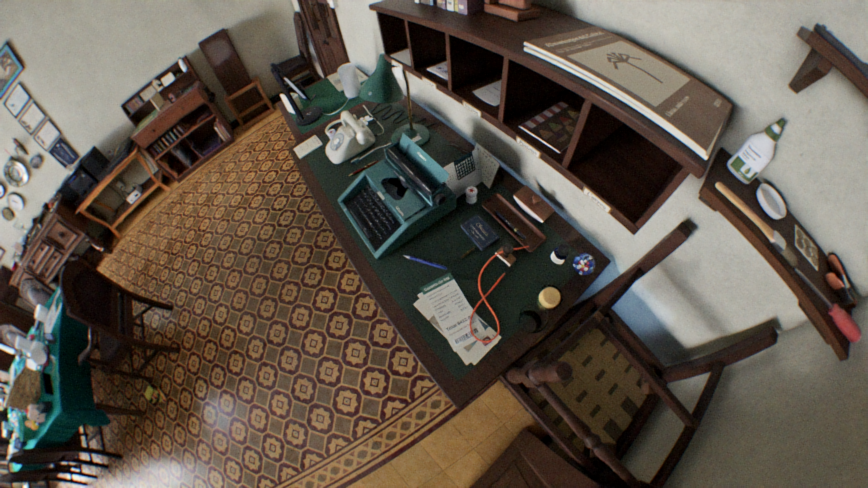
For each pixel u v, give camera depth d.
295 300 1.526
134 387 1.062
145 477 0.697
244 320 1.443
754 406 0.300
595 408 0.645
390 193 0.952
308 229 1.803
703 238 0.500
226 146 2.417
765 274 0.377
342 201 0.927
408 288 0.784
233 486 0.862
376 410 1.202
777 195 0.289
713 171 0.335
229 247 1.740
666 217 0.571
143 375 1.132
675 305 0.670
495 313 0.737
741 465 0.220
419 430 1.149
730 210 0.294
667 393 0.433
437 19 0.432
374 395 1.244
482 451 1.084
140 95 1.516
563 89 0.534
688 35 0.310
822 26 0.096
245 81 2.236
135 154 1.599
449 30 0.409
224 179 2.150
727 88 0.305
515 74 0.405
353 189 0.926
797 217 0.277
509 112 0.471
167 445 0.898
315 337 1.407
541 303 0.730
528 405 0.620
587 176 0.409
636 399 0.644
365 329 1.438
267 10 1.984
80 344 0.695
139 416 0.924
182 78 1.783
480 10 0.454
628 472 0.364
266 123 2.580
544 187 0.926
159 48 1.422
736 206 0.297
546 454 0.712
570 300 0.744
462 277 0.797
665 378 0.630
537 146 0.446
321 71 2.704
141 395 1.044
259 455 1.003
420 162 0.868
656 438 0.509
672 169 0.418
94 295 0.757
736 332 0.495
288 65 2.364
